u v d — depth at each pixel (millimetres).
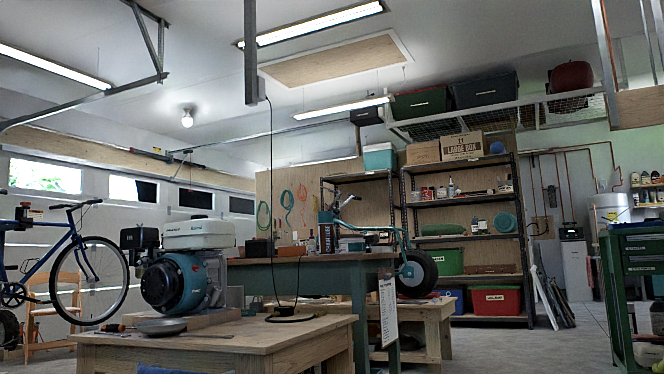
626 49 4451
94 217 5450
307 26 3127
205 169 7503
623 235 2220
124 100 5230
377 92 5362
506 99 4666
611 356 3091
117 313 5592
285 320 1453
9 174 4594
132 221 5964
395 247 4991
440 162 4899
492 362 3115
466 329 4506
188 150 6526
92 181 5482
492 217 5036
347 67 4598
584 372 2737
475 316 4543
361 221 5723
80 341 1342
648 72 5071
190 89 5003
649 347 2190
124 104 5359
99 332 1368
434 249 4825
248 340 1158
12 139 4714
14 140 4732
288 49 4161
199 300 1457
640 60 4731
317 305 3274
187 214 6925
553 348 3445
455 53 4398
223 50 4119
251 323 1477
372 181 5728
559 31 4028
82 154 5454
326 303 3283
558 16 3764
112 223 5677
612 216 6167
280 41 3269
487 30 3962
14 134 4738
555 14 3730
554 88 4491
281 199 6179
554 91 4513
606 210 6214
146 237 1514
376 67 4629
